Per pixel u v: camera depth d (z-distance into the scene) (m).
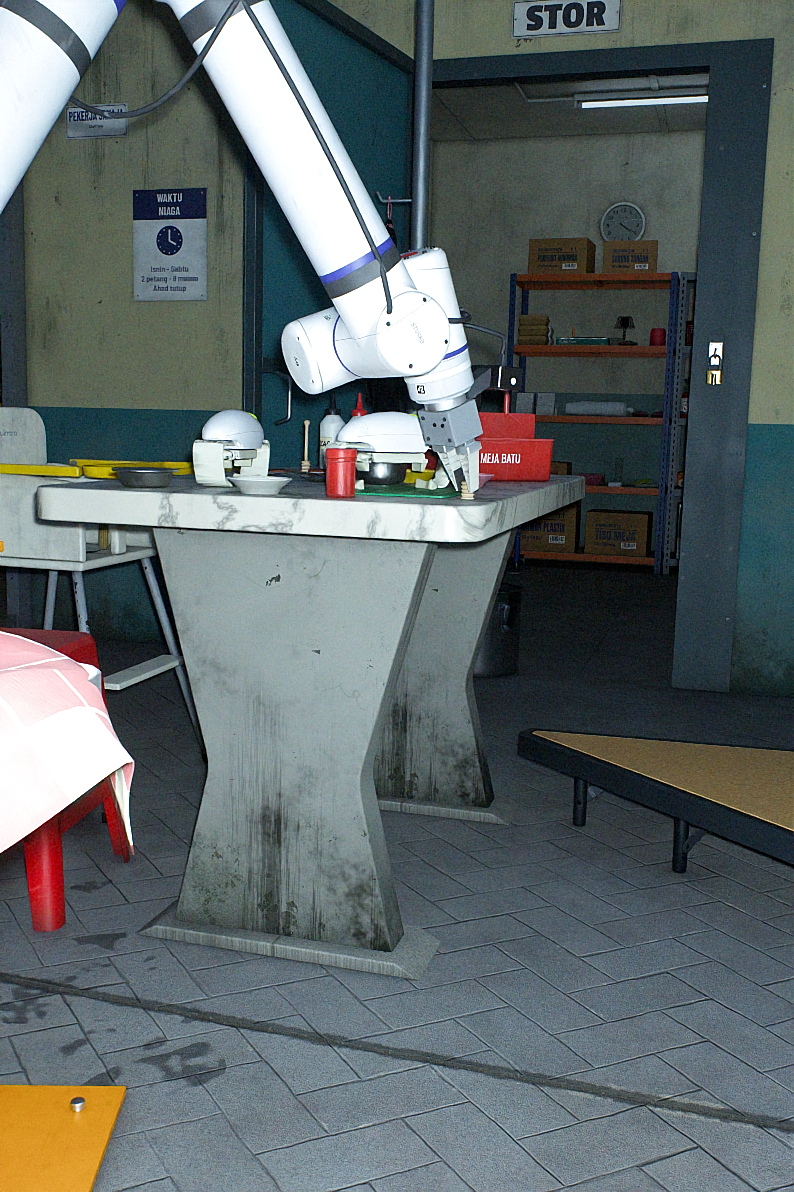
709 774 2.269
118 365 4.398
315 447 3.527
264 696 1.873
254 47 1.256
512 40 3.837
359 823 1.855
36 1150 1.358
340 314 1.405
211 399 4.309
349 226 1.333
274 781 1.888
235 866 1.929
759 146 3.662
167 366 4.341
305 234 1.348
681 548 3.893
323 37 3.363
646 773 2.265
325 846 1.877
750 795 2.144
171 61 4.180
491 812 2.562
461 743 2.589
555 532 7.273
